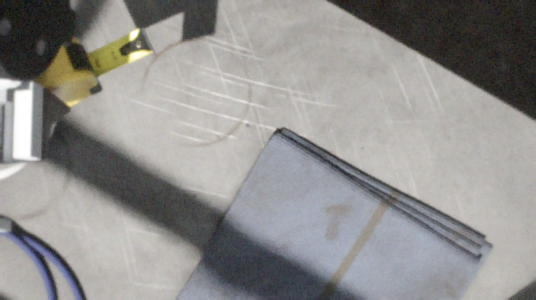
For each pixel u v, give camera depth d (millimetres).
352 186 791
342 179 792
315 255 787
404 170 801
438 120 806
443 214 797
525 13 1743
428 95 808
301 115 806
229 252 784
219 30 813
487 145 803
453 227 792
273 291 782
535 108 1723
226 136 803
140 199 797
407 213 791
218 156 801
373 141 803
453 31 1738
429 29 1738
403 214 789
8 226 580
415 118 806
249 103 806
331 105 807
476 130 805
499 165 801
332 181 791
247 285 779
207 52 811
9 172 791
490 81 1728
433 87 809
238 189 798
